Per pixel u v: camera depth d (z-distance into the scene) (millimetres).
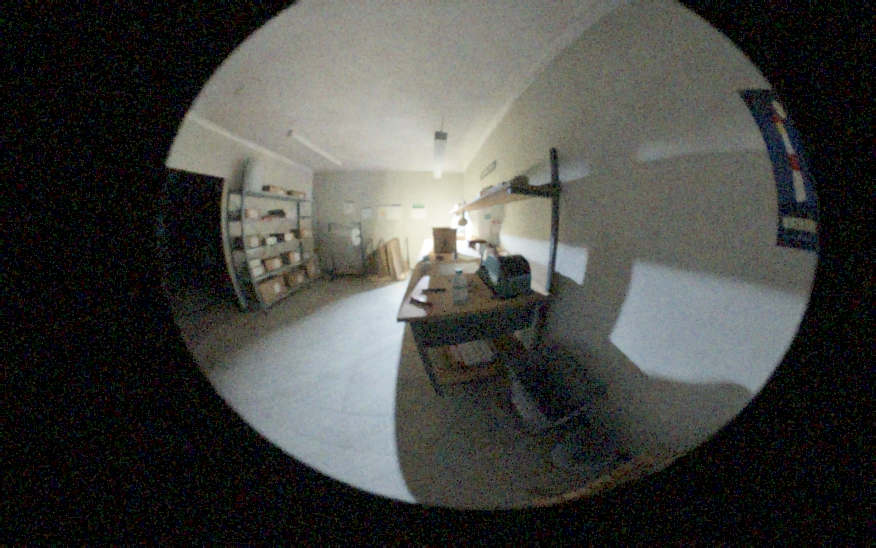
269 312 765
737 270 107
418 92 897
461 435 295
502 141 1330
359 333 1062
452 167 3008
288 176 1493
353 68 456
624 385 274
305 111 666
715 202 169
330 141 1346
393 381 635
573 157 617
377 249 2378
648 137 302
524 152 1000
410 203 2980
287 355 433
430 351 1016
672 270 279
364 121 1153
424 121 1358
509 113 1150
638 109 292
